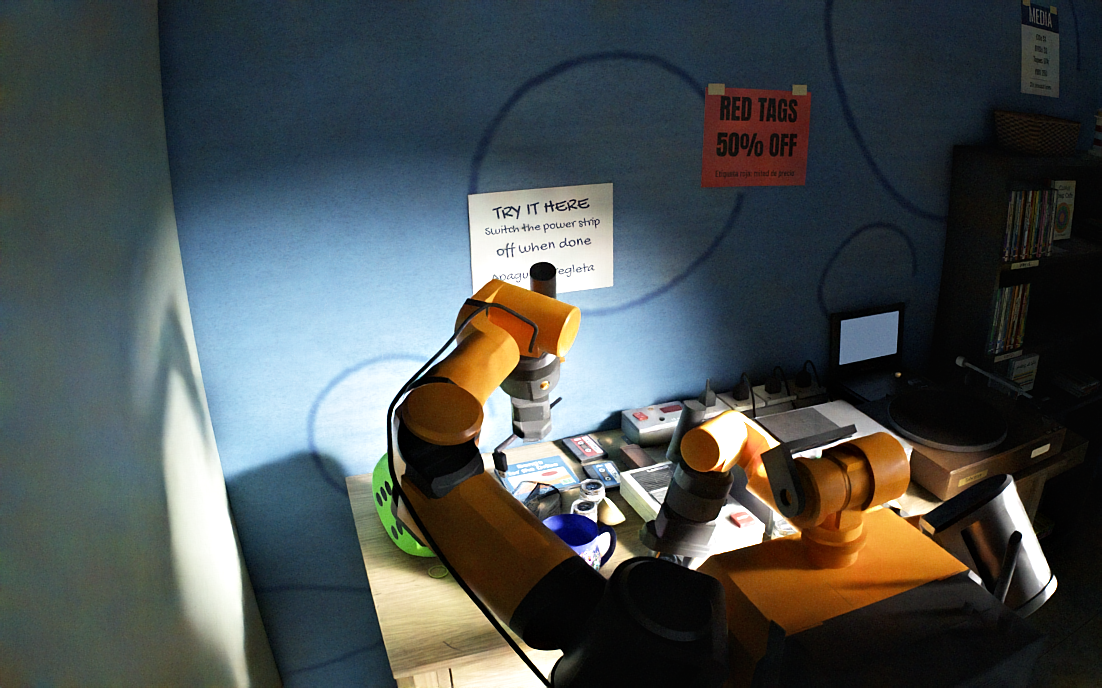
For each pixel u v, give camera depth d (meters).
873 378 1.907
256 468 1.517
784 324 1.848
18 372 0.457
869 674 0.534
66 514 0.511
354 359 1.516
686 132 1.597
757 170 1.684
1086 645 1.957
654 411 1.740
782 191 1.724
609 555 1.258
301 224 1.396
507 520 0.672
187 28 1.207
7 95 0.450
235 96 1.279
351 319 1.488
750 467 1.150
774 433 1.468
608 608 0.577
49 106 0.564
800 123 1.682
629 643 0.564
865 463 0.651
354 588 1.686
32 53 0.504
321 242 1.420
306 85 1.317
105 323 0.733
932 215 1.910
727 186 1.671
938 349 2.036
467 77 1.411
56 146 0.589
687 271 1.707
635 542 1.360
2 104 0.440
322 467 1.566
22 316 0.478
